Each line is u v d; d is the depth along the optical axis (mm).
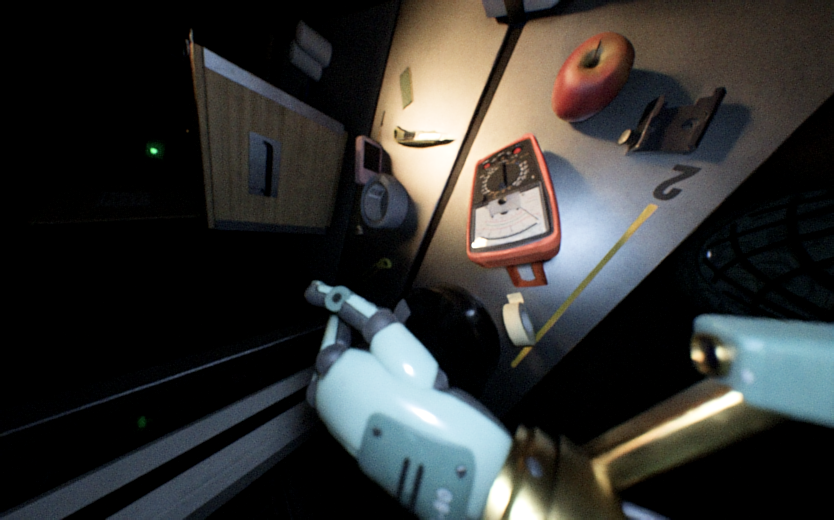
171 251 3516
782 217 436
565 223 227
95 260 5609
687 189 170
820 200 410
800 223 424
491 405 305
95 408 318
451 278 334
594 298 215
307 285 2847
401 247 409
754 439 579
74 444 1231
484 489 57
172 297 6683
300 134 394
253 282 2777
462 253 317
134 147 5448
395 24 373
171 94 5412
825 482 516
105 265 6177
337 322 105
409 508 61
